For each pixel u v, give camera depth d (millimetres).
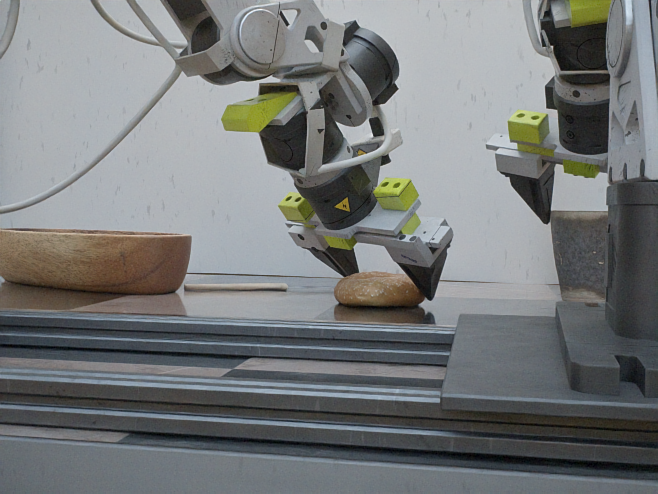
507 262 1030
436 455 302
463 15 1038
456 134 1047
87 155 1144
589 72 652
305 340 491
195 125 1113
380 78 724
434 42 1045
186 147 1115
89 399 332
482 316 493
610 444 292
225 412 321
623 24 371
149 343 506
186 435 322
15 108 1142
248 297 826
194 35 674
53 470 319
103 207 1138
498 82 1031
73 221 1152
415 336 475
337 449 308
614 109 399
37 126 1145
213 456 306
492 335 418
